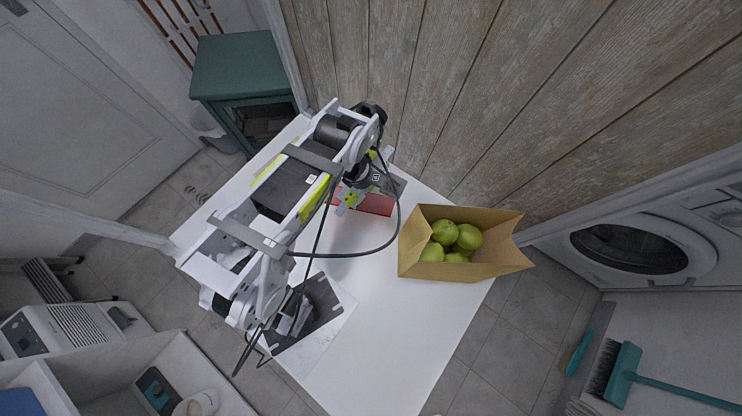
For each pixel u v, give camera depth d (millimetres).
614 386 935
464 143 517
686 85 255
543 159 427
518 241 621
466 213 490
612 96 300
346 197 494
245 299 250
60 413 658
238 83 1031
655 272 984
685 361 871
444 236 508
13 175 1065
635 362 960
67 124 1116
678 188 312
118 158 1361
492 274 502
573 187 433
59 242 1360
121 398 1109
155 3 1106
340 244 695
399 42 429
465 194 658
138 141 1392
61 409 661
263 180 268
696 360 847
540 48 308
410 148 655
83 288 1412
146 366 1200
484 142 481
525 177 483
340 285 656
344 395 568
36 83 975
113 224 550
